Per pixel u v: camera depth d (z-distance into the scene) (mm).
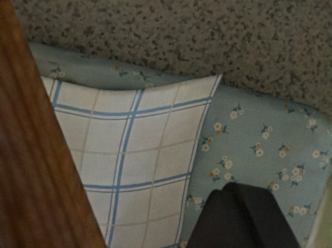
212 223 63
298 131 342
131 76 305
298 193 353
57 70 293
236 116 328
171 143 318
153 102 311
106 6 343
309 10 380
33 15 332
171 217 330
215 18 364
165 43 359
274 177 345
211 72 372
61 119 299
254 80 382
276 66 384
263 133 336
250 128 332
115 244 325
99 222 320
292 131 341
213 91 318
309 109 343
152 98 310
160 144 317
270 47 379
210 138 327
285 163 345
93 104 300
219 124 326
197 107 318
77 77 297
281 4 374
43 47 293
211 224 63
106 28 346
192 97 315
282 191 349
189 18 359
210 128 325
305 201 356
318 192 357
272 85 387
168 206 329
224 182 337
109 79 302
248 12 369
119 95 302
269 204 61
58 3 334
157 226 328
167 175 323
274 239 55
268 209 60
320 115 345
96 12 342
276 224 58
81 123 302
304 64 389
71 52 299
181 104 315
